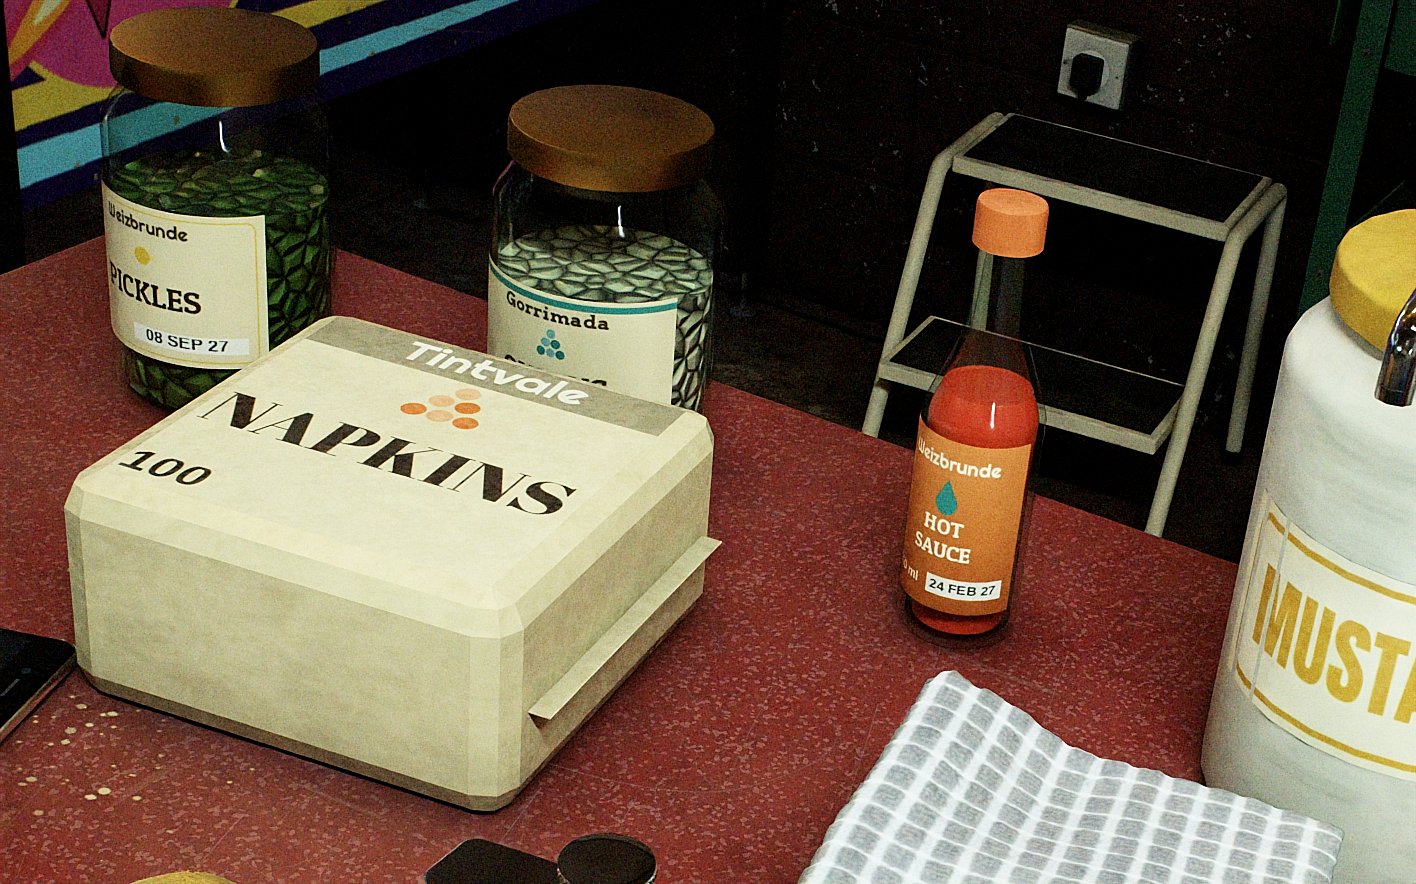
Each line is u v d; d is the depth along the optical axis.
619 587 0.823
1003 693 0.893
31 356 1.021
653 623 0.864
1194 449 3.137
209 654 0.788
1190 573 0.988
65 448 0.959
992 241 0.837
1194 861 0.714
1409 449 0.727
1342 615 0.762
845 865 0.671
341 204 3.461
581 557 0.789
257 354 0.978
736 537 0.966
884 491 1.014
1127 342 3.178
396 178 3.567
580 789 0.810
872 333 3.316
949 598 0.899
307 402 0.839
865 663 0.899
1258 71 2.936
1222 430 3.169
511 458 0.823
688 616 0.911
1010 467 0.873
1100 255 3.141
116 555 0.781
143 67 0.919
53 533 0.904
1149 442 2.706
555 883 0.583
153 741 0.803
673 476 0.846
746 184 3.237
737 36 3.251
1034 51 3.061
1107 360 3.203
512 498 0.800
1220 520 2.979
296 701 0.785
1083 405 2.751
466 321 1.102
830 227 3.313
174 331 0.966
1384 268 0.749
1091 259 3.150
